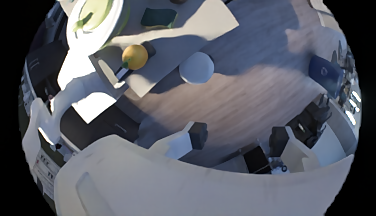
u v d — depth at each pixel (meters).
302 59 0.945
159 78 0.394
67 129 0.518
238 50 0.992
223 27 0.289
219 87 1.260
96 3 0.092
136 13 0.235
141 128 1.604
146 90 0.420
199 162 2.384
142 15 0.245
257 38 0.886
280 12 0.593
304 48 0.819
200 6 0.242
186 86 1.234
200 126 0.081
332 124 1.082
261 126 1.767
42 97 0.335
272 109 1.531
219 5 0.237
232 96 1.343
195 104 1.389
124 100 1.284
